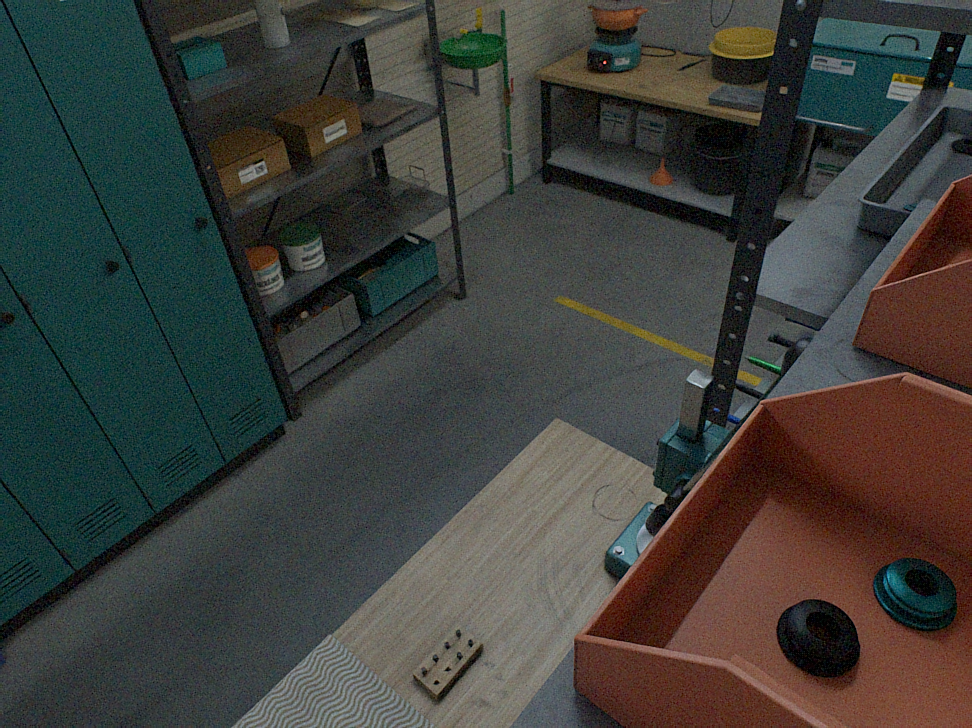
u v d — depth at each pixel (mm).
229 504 2409
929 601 272
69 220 1714
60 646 2057
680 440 882
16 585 2089
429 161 3408
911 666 265
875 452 295
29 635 2093
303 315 2914
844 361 398
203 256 2030
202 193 1950
